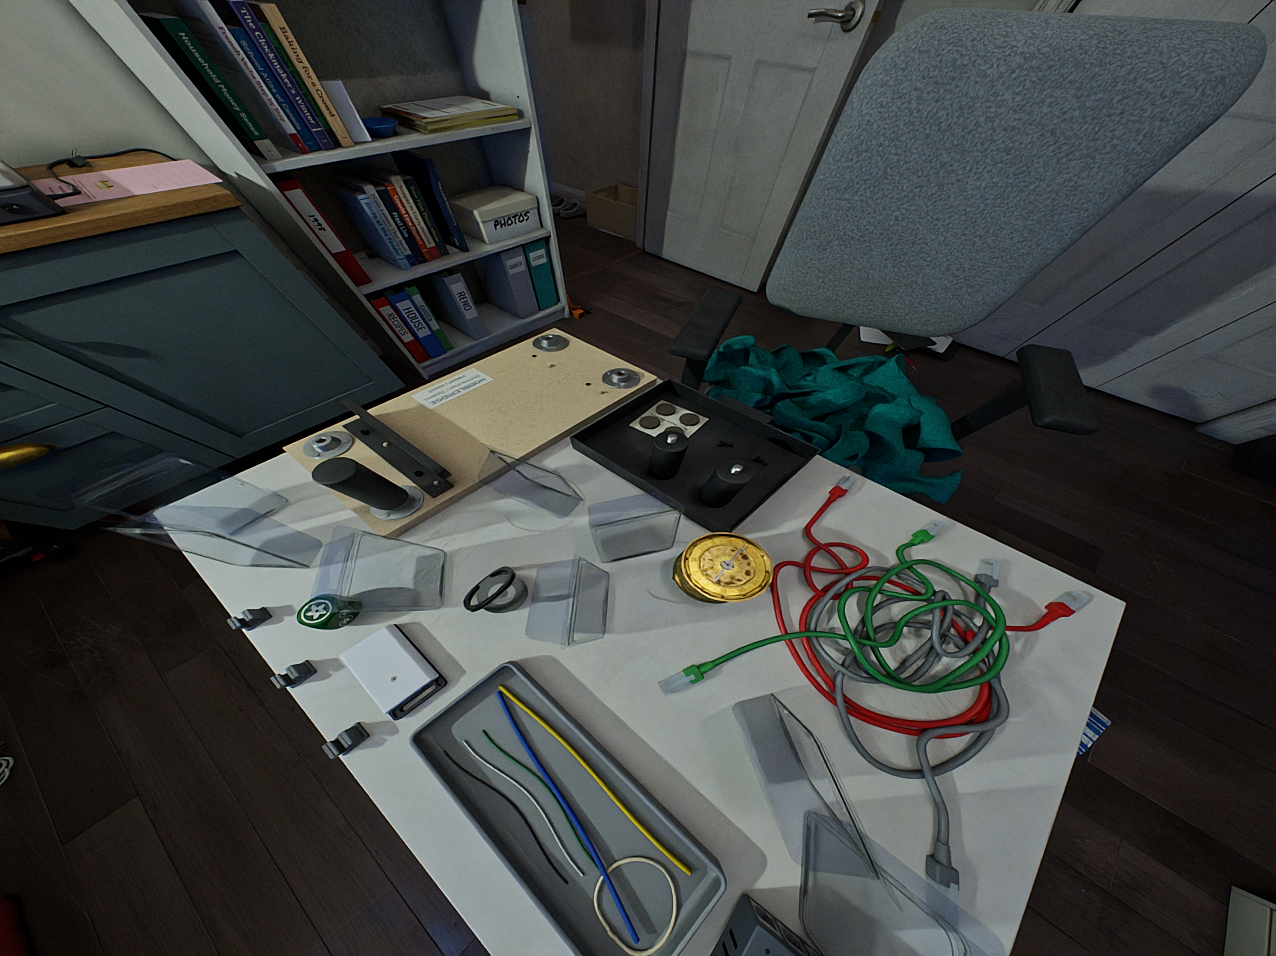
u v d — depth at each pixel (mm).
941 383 1469
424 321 1232
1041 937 630
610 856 210
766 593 303
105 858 658
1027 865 215
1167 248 1090
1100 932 635
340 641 275
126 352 741
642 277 1898
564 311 1641
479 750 236
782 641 282
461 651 273
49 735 757
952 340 1617
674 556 320
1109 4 867
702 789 231
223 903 631
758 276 1743
